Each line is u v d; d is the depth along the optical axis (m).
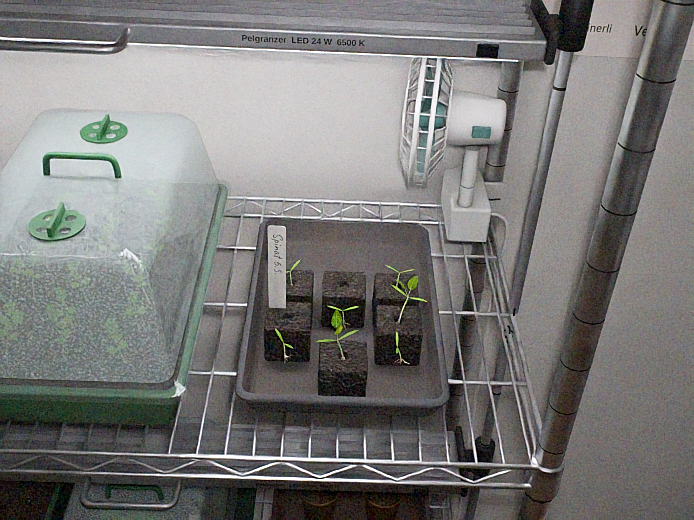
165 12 0.694
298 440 1.074
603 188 1.118
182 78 1.026
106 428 1.081
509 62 0.962
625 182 0.574
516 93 0.987
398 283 0.885
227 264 1.194
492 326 1.262
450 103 0.890
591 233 1.161
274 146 1.081
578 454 1.432
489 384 0.833
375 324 0.845
